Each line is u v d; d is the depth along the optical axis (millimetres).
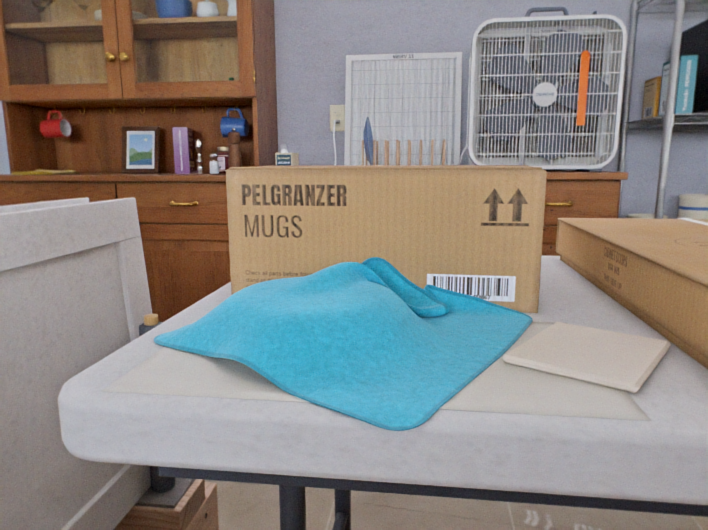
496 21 1993
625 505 361
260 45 2241
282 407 340
